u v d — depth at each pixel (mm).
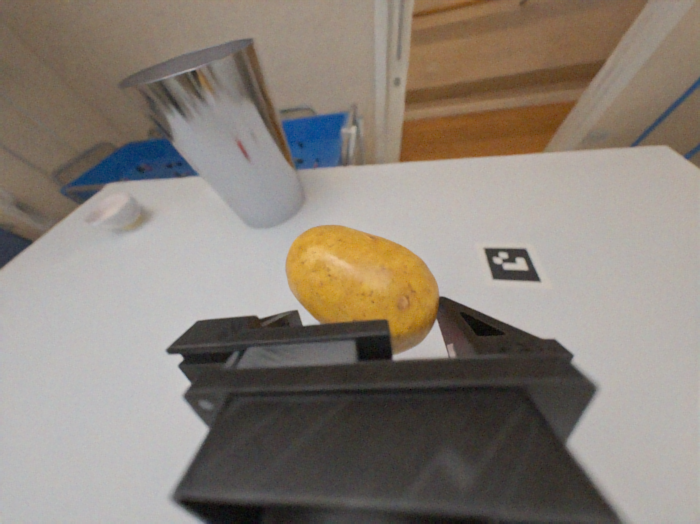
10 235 968
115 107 1432
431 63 2098
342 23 947
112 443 294
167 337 378
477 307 314
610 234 343
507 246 364
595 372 247
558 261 333
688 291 278
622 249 326
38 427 324
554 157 473
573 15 1741
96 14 1035
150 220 620
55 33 1123
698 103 1010
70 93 1345
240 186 390
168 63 365
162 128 306
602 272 311
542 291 311
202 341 74
